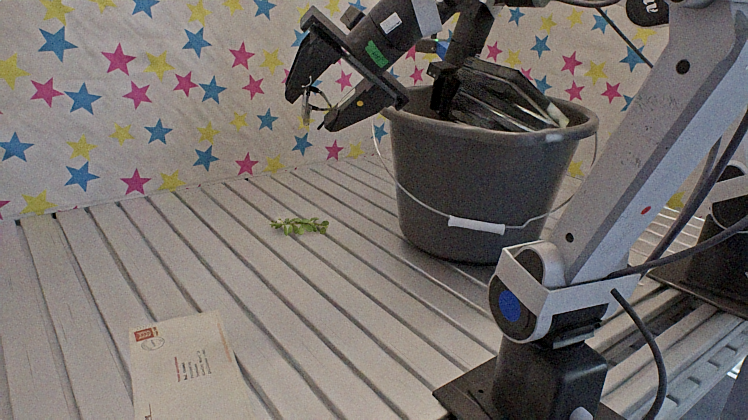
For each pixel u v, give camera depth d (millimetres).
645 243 948
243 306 706
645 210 352
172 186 1054
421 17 507
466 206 755
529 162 711
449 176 741
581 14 1175
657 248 404
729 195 651
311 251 859
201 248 838
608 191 345
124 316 661
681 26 288
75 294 702
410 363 604
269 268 790
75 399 545
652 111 310
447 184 749
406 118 727
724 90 285
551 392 414
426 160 752
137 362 582
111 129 947
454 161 725
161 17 933
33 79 850
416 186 790
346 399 546
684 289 703
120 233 874
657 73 304
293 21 1089
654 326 687
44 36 839
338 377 576
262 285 744
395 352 622
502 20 1347
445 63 868
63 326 637
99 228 908
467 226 755
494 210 752
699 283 712
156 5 921
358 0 1167
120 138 962
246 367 584
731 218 657
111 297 699
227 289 747
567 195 1149
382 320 680
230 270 779
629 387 527
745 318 651
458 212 765
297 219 909
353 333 651
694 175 1053
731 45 267
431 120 702
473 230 774
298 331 649
